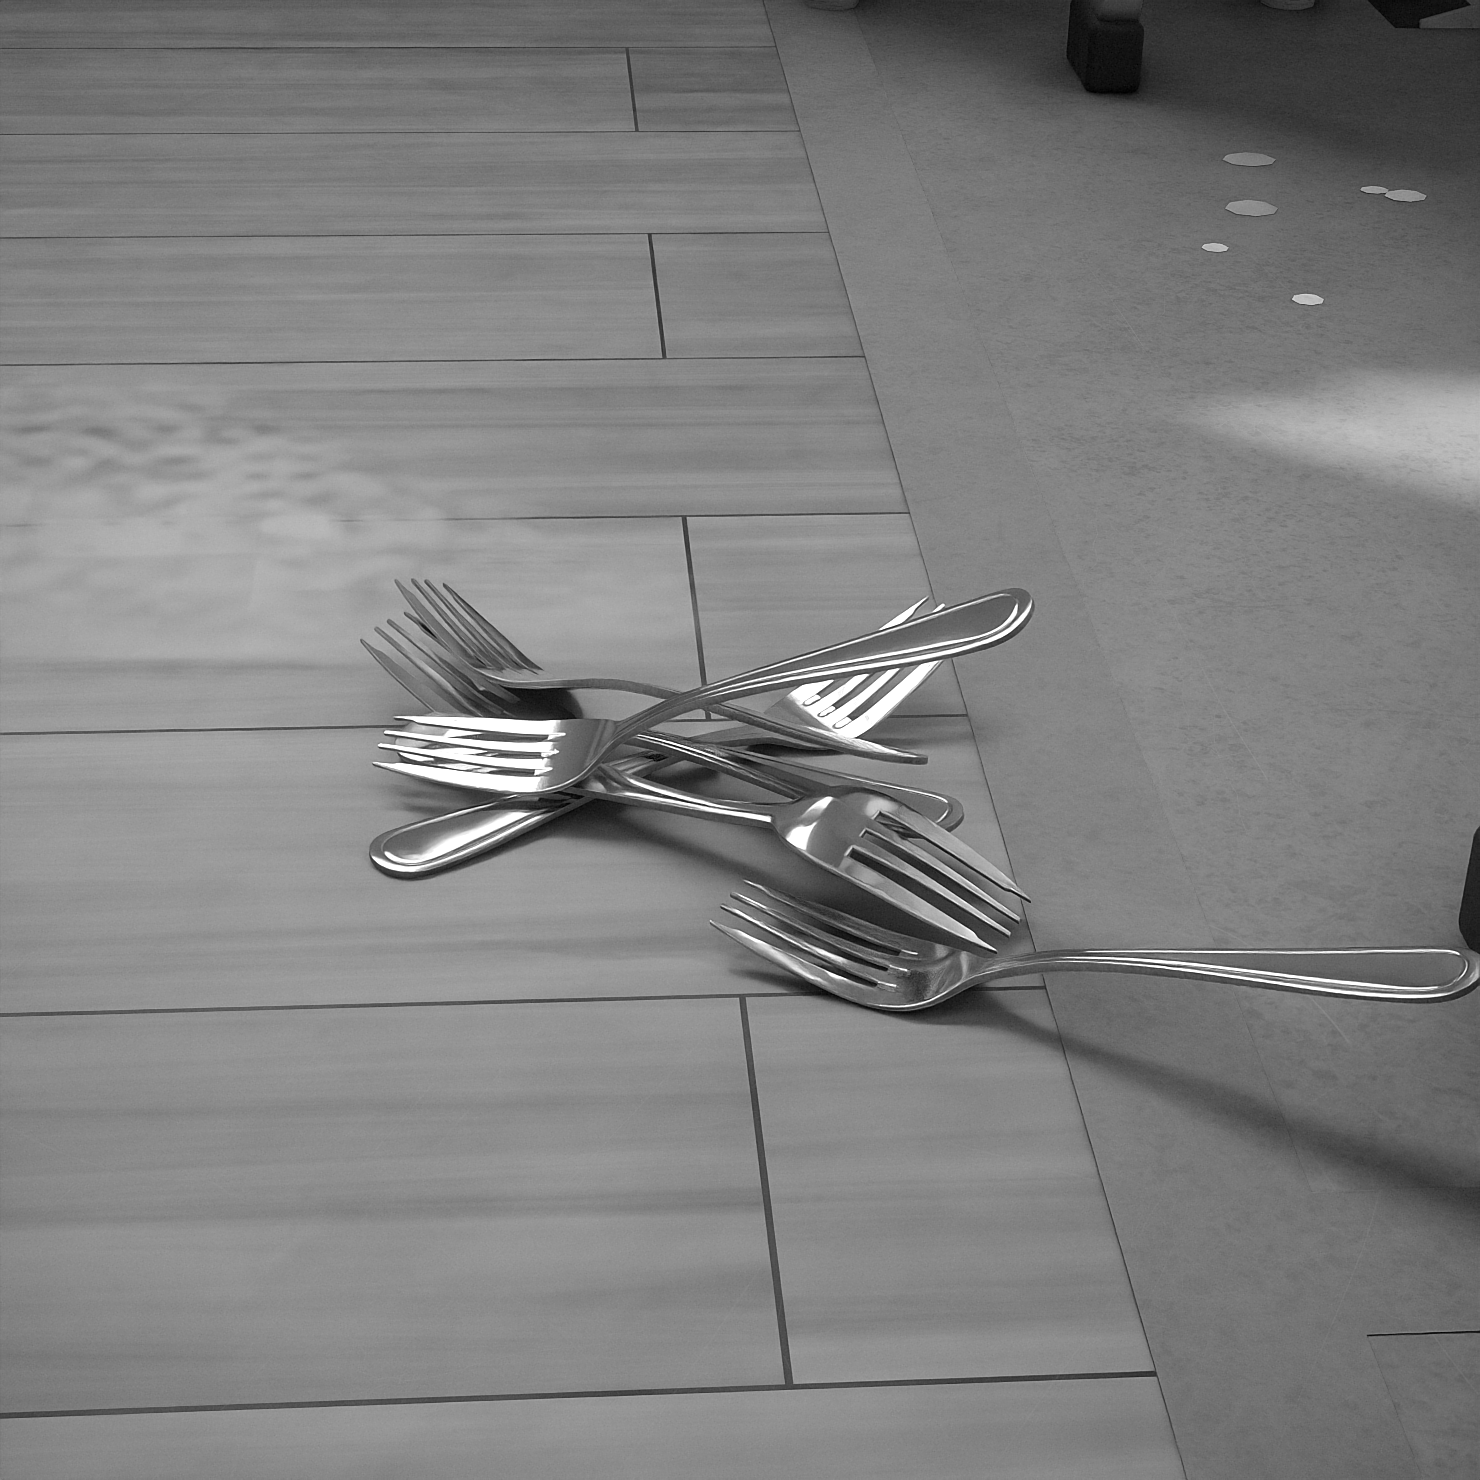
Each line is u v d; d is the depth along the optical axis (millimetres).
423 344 985
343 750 736
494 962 652
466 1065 617
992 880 670
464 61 1287
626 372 966
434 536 848
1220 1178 586
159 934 659
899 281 1046
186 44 1303
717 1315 547
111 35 1314
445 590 818
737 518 865
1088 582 829
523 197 1123
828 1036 629
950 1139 597
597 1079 613
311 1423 519
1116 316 1019
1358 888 685
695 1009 637
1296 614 814
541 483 885
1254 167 1172
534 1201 576
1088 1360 538
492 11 1362
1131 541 854
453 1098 606
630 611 809
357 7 1364
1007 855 697
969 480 891
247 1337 539
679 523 861
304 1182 580
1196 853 698
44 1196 575
